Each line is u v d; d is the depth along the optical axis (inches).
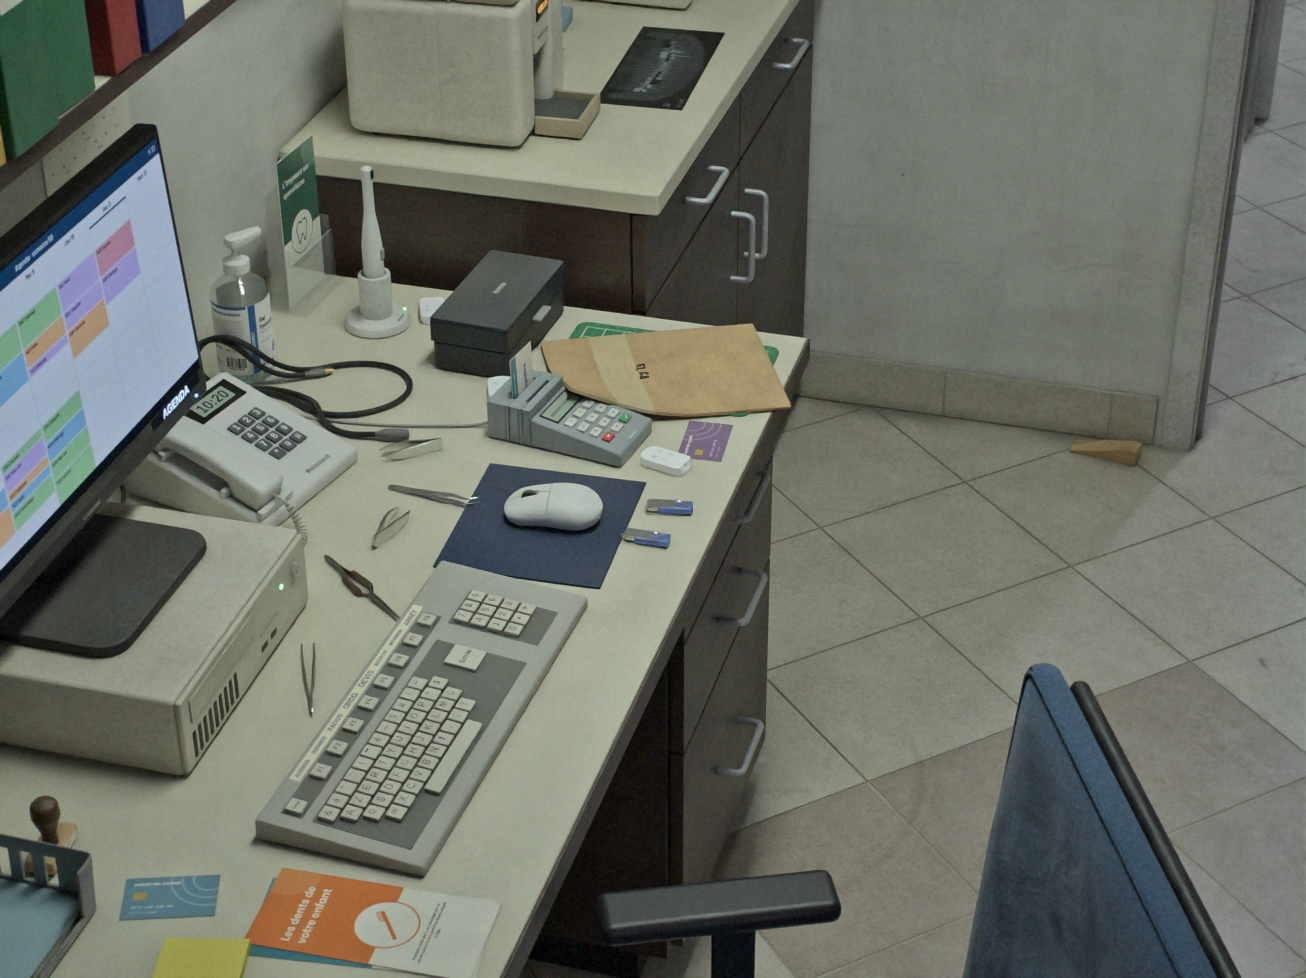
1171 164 152.52
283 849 84.28
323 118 126.00
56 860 81.08
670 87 129.00
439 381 113.68
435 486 105.39
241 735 90.01
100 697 86.66
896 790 131.33
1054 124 153.52
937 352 164.78
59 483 87.68
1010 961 79.27
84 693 86.79
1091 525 154.46
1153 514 155.51
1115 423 163.02
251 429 106.10
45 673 87.42
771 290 152.12
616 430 107.41
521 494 102.50
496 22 118.07
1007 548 152.23
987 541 152.97
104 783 87.62
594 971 119.19
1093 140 153.28
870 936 121.25
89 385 89.22
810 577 149.65
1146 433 162.69
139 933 80.61
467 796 86.00
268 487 101.65
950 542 152.93
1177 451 162.39
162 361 94.68
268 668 93.71
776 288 153.63
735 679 119.41
